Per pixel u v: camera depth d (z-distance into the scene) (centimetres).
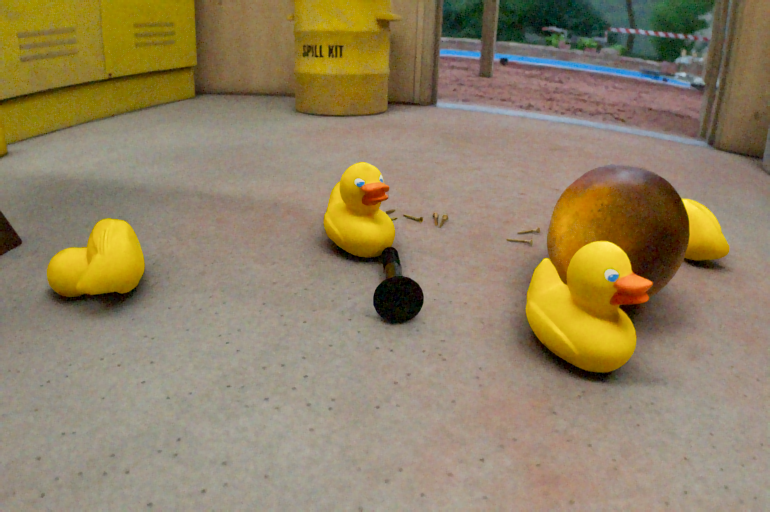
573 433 26.5
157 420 26.0
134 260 36.3
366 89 120.6
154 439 24.7
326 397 29.0
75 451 23.0
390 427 26.9
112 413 26.1
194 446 24.6
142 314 36.1
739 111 113.2
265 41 153.8
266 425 26.5
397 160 81.6
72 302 36.9
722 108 115.7
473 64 432.3
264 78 159.9
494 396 29.5
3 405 25.2
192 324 35.3
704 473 23.0
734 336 35.6
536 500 22.3
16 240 46.0
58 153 87.0
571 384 30.6
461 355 33.4
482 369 32.0
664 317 38.3
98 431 24.6
